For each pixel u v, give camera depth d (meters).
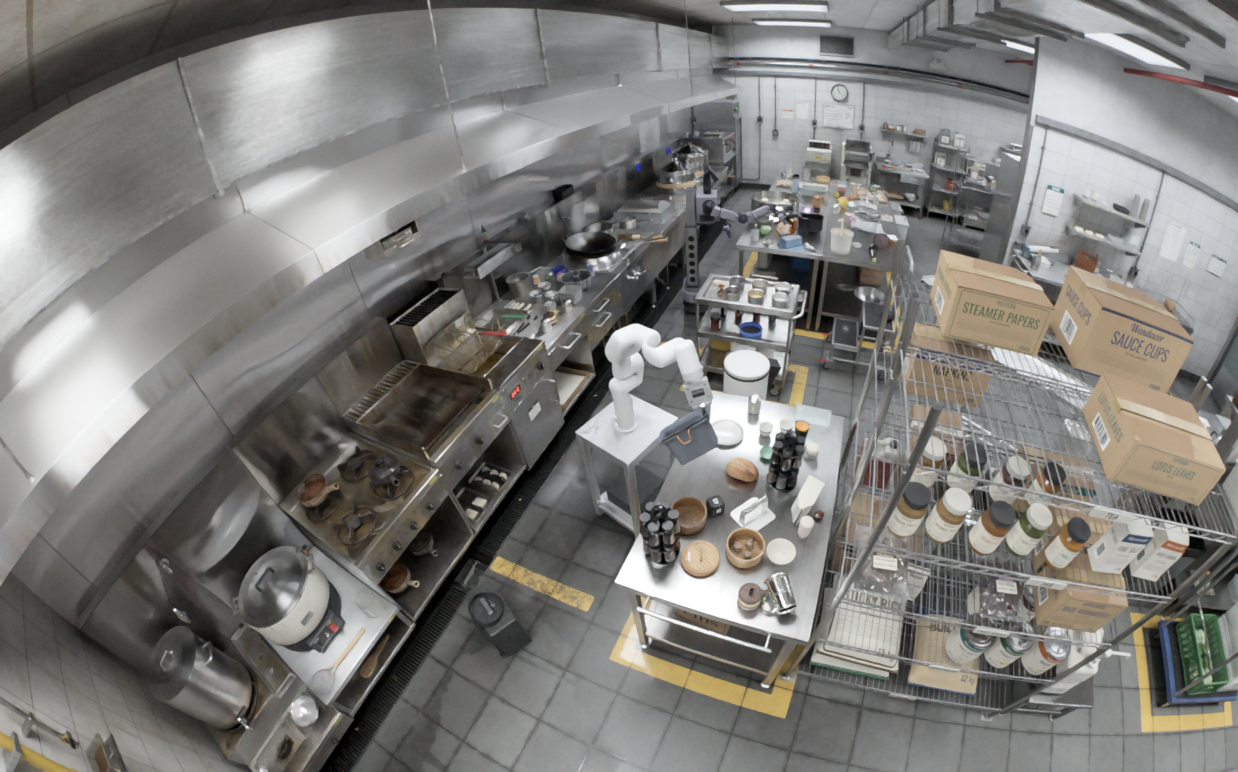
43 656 0.597
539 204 3.973
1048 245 3.278
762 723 1.787
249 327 1.867
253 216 1.348
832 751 1.615
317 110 1.422
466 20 1.938
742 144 7.699
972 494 1.766
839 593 1.289
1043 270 3.129
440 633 2.413
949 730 1.527
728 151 6.783
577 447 3.339
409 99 1.833
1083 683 1.211
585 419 3.573
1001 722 1.458
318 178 1.604
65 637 0.824
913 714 1.646
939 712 1.612
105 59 0.649
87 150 0.629
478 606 2.120
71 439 0.636
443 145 2.031
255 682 1.612
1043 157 2.808
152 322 0.935
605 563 2.584
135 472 1.353
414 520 2.085
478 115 2.404
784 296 3.102
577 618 2.332
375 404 2.474
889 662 1.589
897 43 4.332
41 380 0.657
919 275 4.931
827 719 1.739
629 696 1.977
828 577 2.320
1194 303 2.416
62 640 0.788
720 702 1.900
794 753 1.647
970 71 4.916
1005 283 1.087
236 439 1.855
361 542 1.893
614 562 2.584
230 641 1.777
